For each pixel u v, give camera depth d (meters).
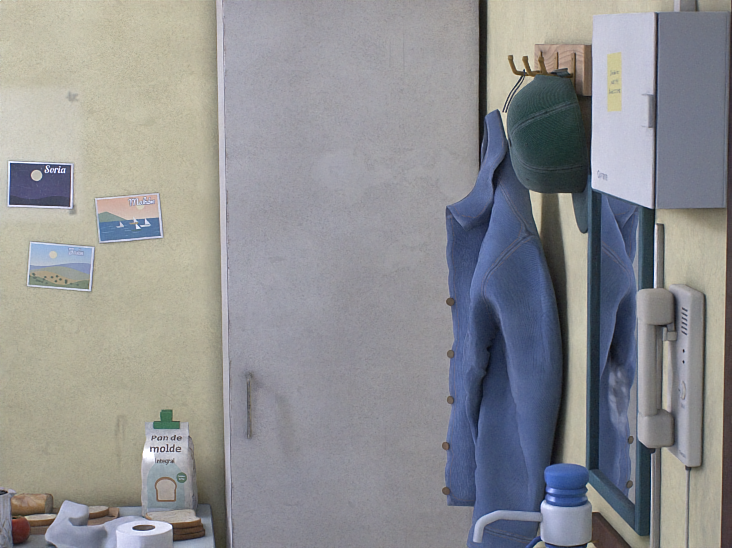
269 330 3.805
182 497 4.124
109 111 4.159
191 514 4.037
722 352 2.216
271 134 3.752
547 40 3.186
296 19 3.727
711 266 2.253
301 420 3.838
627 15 2.265
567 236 3.061
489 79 3.763
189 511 4.064
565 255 3.080
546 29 3.193
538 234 3.113
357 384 3.842
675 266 2.413
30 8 4.108
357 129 3.771
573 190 2.894
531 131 2.842
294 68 3.739
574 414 3.038
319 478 3.859
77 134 4.157
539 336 3.075
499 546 3.203
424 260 3.824
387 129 3.778
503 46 3.600
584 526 2.595
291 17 3.725
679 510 2.420
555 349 3.068
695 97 2.163
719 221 2.217
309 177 3.772
